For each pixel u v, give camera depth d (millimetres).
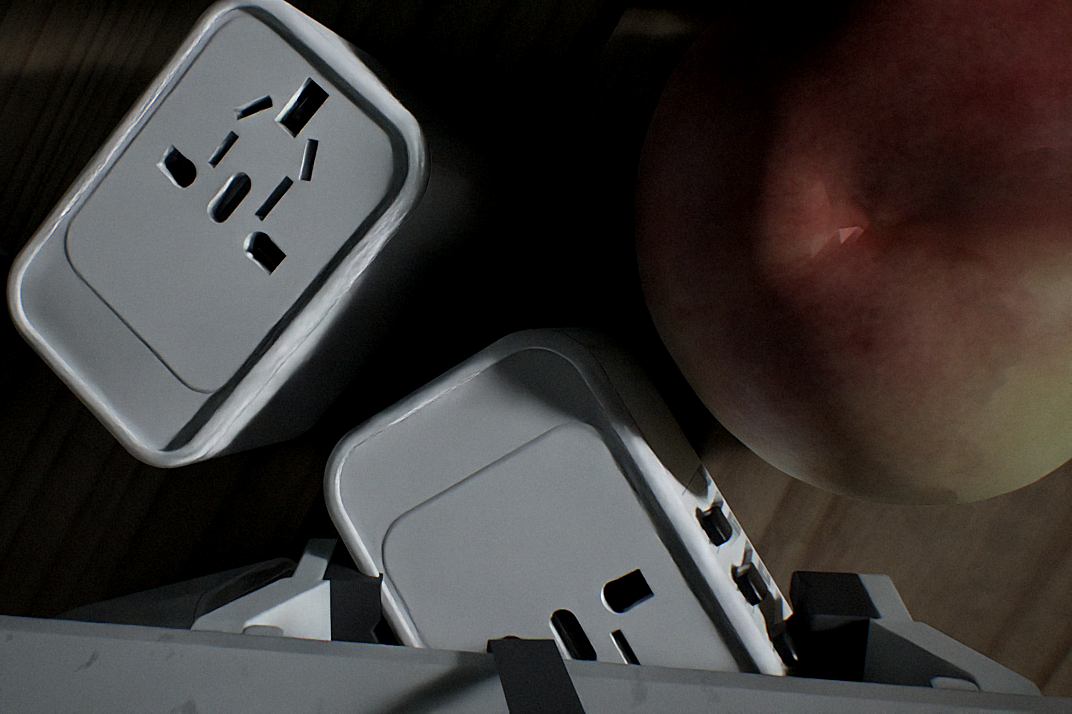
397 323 246
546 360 190
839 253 159
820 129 157
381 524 199
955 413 158
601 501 187
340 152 201
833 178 157
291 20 203
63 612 277
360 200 200
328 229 202
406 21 251
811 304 159
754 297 163
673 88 181
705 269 168
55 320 219
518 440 192
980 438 160
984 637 216
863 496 179
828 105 156
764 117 161
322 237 202
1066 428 162
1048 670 213
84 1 276
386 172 199
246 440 224
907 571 220
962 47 150
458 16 248
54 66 279
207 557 266
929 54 151
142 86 271
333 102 202
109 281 215
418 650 161
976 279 152
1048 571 213
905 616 184
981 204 151
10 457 282
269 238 210
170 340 211
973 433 159
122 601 246
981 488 170
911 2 155
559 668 152
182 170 221
